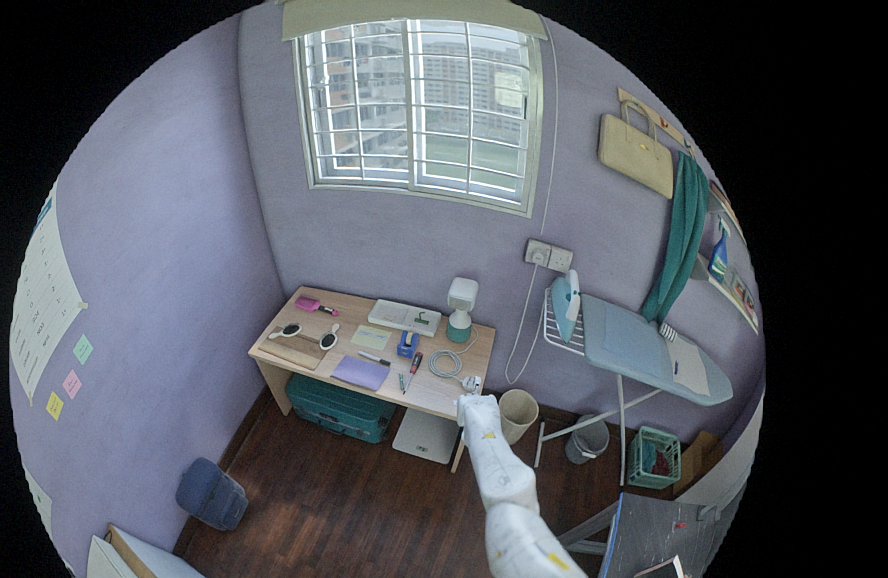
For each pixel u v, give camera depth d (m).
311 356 1.388
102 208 0.587
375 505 1.518
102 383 0.797
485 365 1.320
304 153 1.116
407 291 1.503
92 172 0.446
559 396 1.609
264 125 1.033
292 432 1.788
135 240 0.799
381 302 1.562
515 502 0.429
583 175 0.792
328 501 1.536
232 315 1.461
